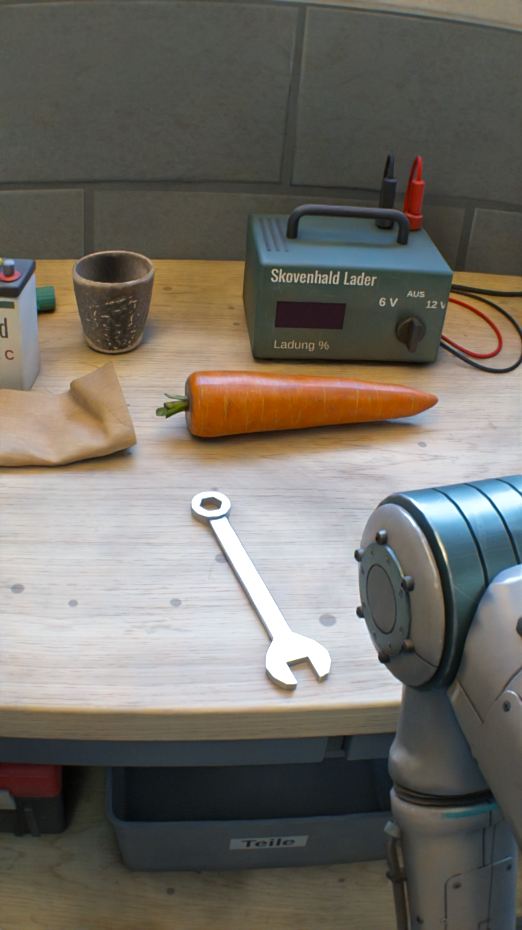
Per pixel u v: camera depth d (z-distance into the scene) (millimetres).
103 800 1162
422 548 351
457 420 842
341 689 566
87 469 740
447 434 821
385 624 377
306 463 768
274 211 1078
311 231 904
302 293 851
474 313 1040
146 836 988
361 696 562
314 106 996
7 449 726
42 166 1012
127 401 828
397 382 891
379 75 976
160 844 1007
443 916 388
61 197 1039
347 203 1079
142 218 1069
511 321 1028
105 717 542
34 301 809
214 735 563
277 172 1046
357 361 920
